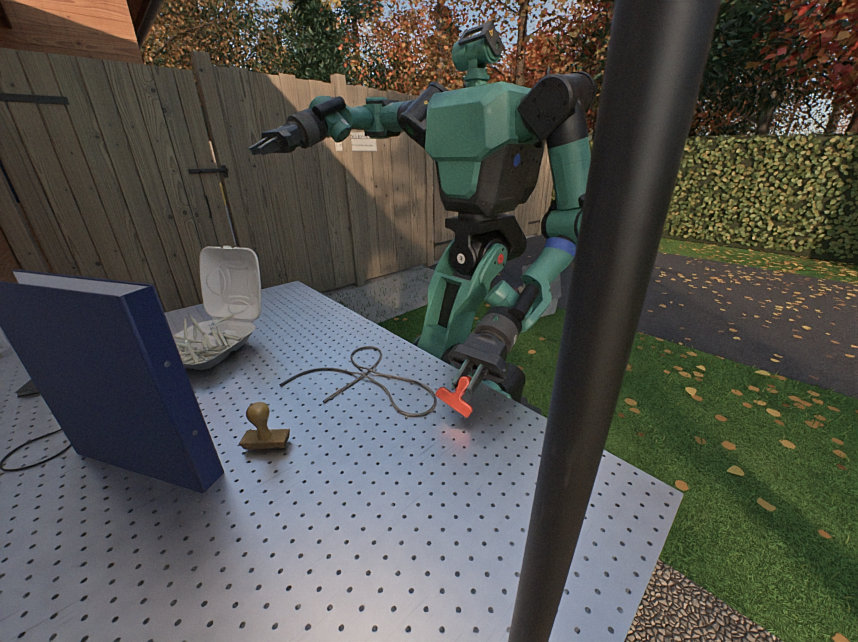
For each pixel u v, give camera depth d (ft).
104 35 7.821
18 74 5.231
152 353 1.331
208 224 7.697
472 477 1.714
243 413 2.155
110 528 1.464
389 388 2.391
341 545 1.409
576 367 0.294
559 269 2.611
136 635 1.124
